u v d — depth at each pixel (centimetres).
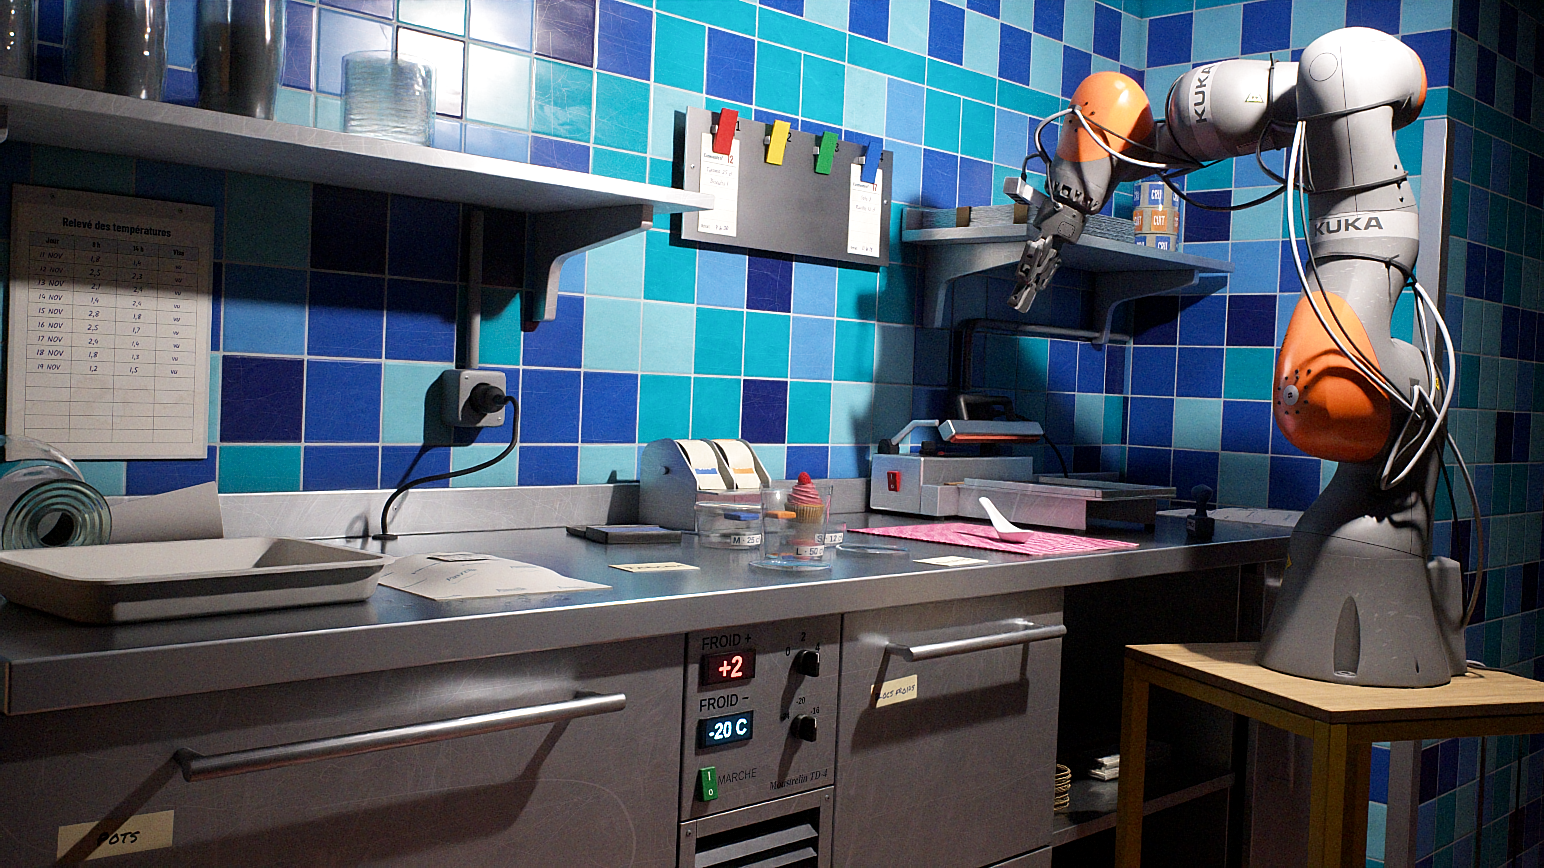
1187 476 307.7
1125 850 205.4
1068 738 250.0
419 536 189.7
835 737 168.4
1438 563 194.2
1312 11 289.9
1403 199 188.9
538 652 137.4
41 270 158.5
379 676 125.5
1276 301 294.5
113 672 107.4
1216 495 303.1
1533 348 312.9
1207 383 304.8
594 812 143.2
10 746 104.5
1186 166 212.4
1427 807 281.9
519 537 193.4
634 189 182.6
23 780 105.2
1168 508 296.4
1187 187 308.4
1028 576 191.0
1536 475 318.4
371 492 186.7
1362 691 180.1
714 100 228.4
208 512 149.6
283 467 180.1
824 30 245.4
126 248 164.8
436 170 165.6
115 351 164.5
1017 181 225.1
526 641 133.9
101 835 109.3
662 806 149.6
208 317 171.9
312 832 121.7
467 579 142.3
